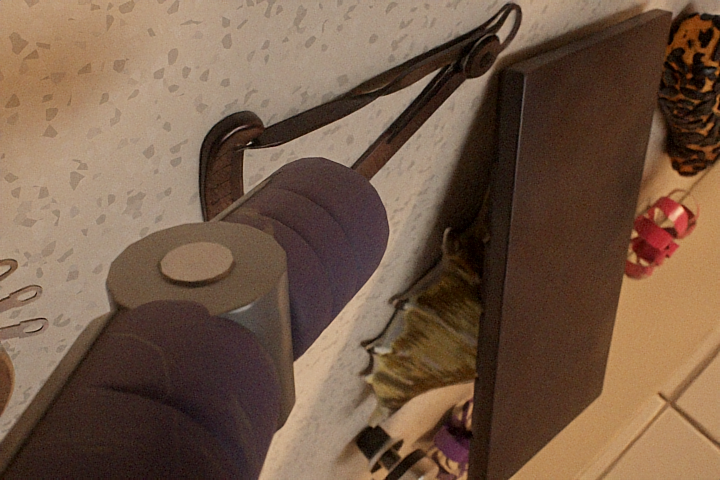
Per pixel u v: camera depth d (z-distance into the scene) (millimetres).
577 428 535
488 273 266
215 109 159
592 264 308
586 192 281
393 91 194
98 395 68
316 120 179
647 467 526
